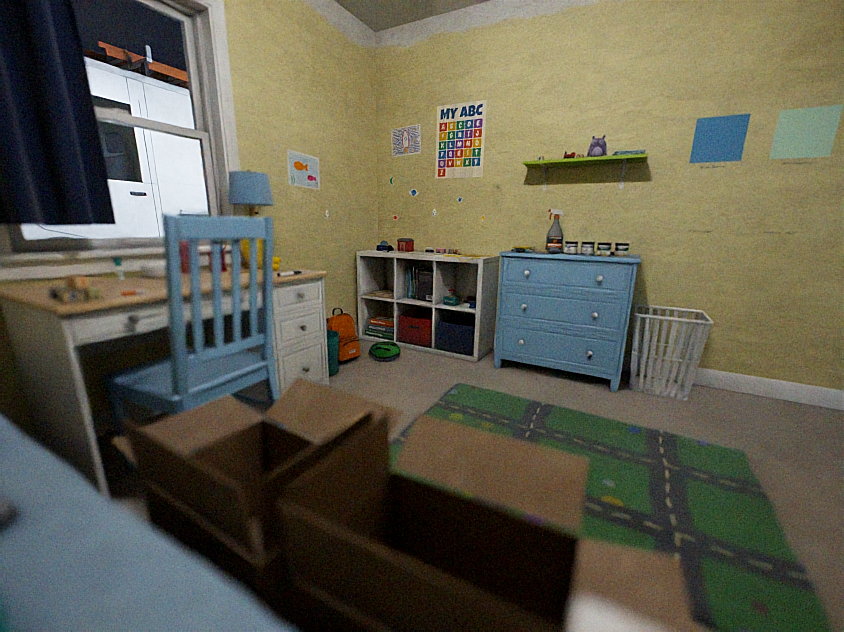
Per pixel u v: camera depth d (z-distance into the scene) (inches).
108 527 21.88
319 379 81.86
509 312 94.97
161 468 31.54
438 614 19.53
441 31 104.86
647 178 88.92
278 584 28.70
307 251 101.93
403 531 38.38
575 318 87.51
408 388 86.70
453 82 106.18
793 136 75.67
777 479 57.27
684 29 80.28
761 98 76.79
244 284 61.79
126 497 50.82
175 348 44.83
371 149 120.23
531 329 93.18
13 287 53.66
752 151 79.10
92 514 22.87
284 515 23.55
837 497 53.62
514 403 79.54
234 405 47.41
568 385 90.18
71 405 46.78
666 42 82.14
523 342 93.81
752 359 86.42
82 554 19.99
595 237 96.90
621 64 86.79
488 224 109.82
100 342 62.54
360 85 111.80
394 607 21.20
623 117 88.71
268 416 46.31
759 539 45.48
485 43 99.98
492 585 34.67
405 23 109.05
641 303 94.96
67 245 60.69
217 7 72.68
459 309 103.73
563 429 69.82
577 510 30.92
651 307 92.75
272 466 47.60
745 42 76.22
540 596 32.55
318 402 46.11
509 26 96.37
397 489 37.51
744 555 43.34
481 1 97.69
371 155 120.62
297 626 26.76
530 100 97.59
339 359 99.53
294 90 91.41
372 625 22.92
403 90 113.92
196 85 75.97
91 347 61.55
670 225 88.66
